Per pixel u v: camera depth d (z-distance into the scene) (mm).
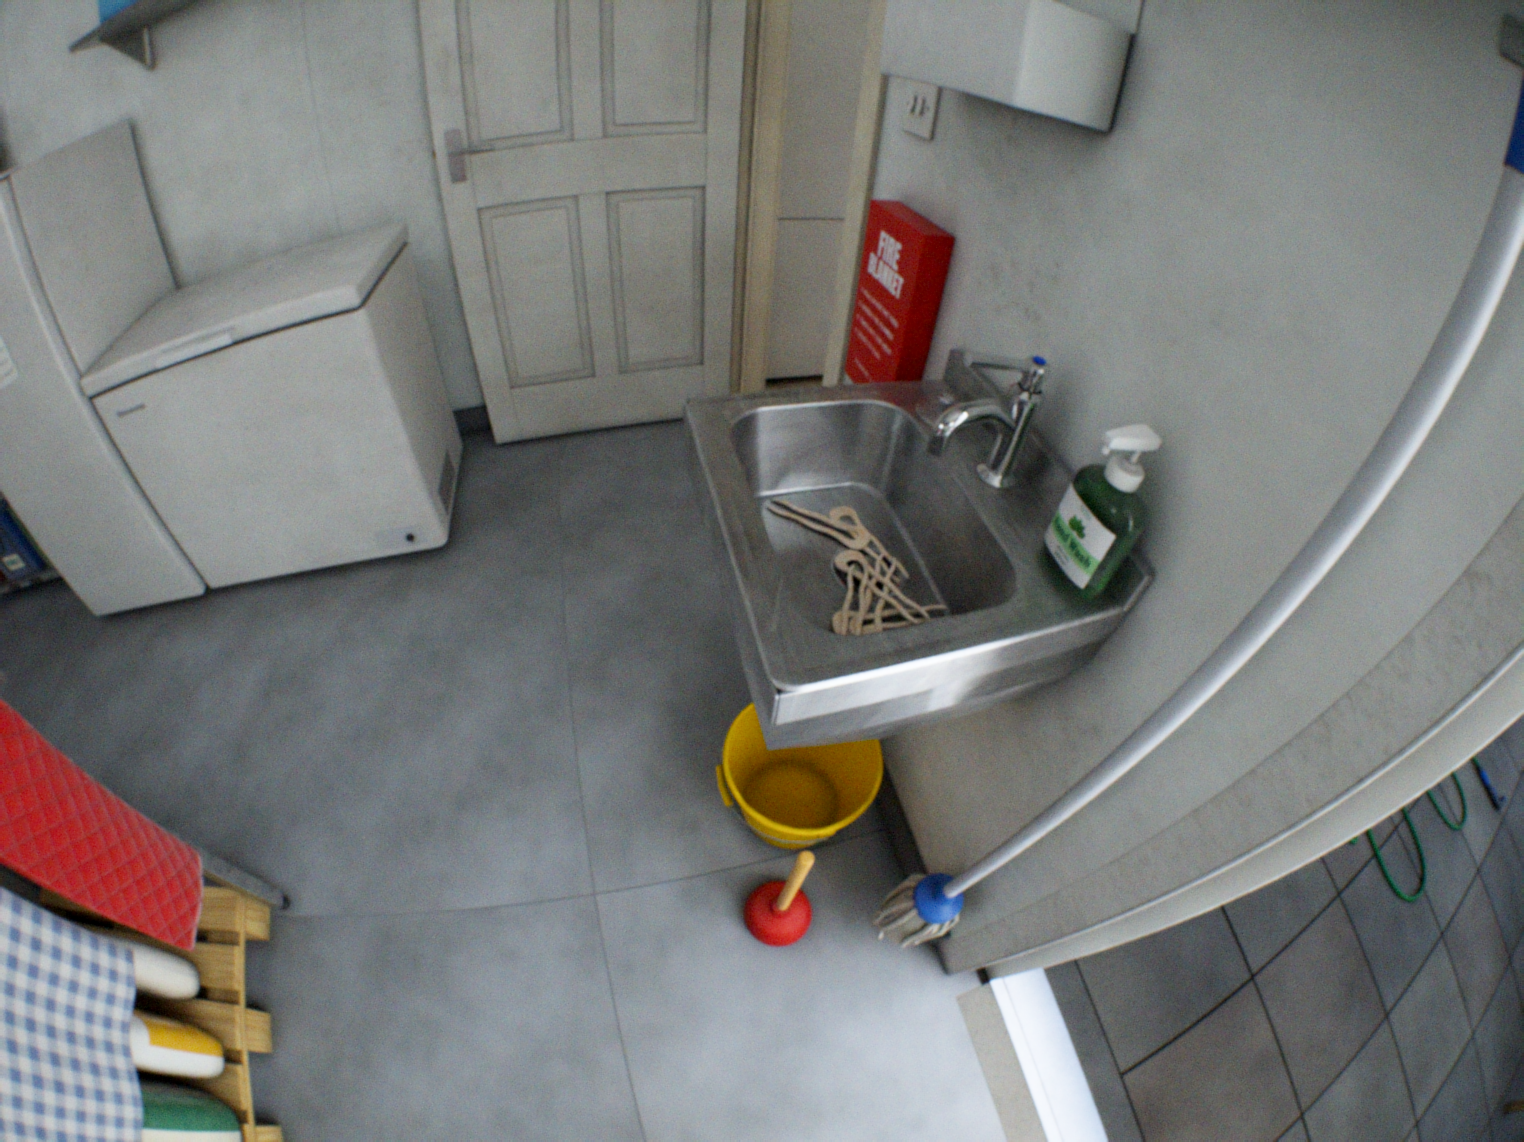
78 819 381
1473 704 220
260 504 1315
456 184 1343
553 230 1535
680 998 951
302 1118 634
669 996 952
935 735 966
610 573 1648
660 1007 936
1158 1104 743
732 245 1714
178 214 1111
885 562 700
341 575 1575
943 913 797
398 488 1436
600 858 1129
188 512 1236
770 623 478
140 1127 233
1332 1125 562
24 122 537
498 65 1142
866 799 1014
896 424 718
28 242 566
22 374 714
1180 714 370
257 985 800
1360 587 277
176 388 999
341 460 1319
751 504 572
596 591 1602
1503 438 157
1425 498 220
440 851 1094
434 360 1646
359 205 1370
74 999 256
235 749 1159
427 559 1640
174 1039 492
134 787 1011
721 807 1226
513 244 1529
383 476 1395
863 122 799
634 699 1390
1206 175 324
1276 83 230
